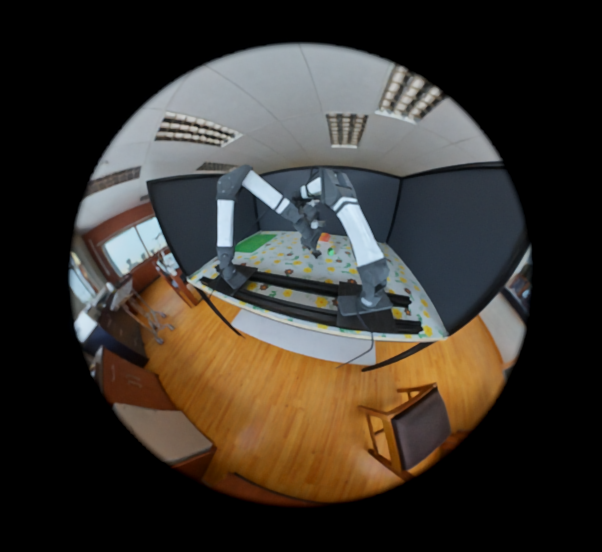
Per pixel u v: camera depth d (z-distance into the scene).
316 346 0.831
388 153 1.064
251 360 0.882
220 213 0.289
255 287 0.469
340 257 0.669
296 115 0.564
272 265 0.611
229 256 0.382
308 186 0.377
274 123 0.685
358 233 0.258
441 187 0.203
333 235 1.036
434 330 0.226
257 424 0.401
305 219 0.460
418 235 0.457
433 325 0.242
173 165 0.689
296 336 0.912
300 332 0.943
